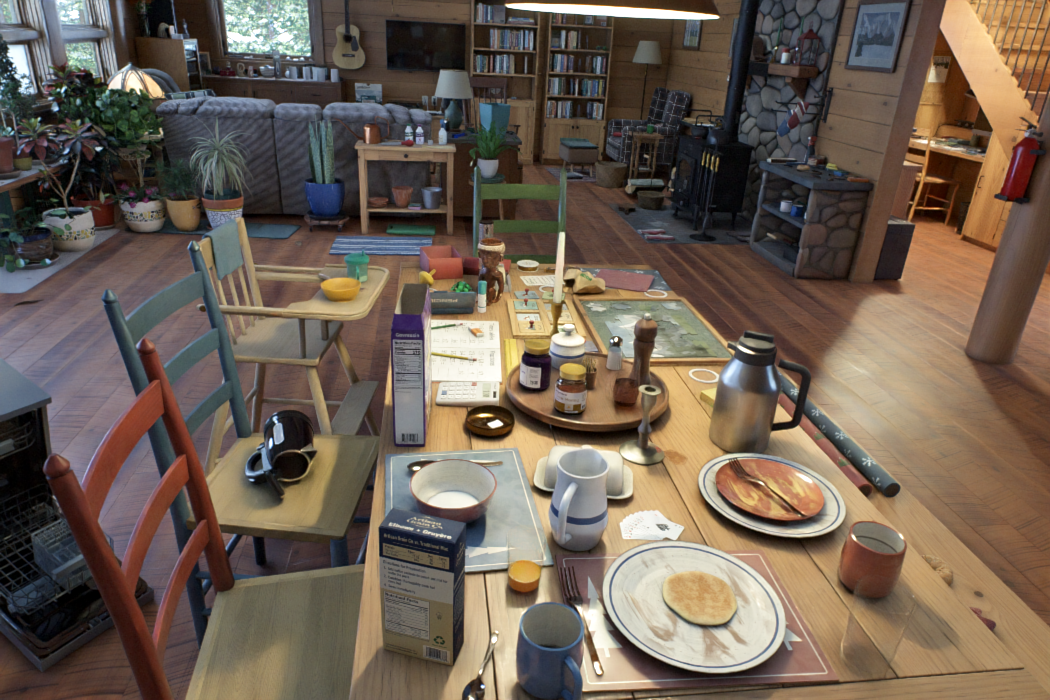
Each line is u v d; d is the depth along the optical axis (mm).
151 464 2670
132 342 1498
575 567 1149
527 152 9204
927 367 3897
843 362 3899
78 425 2893
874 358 3974
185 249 5148
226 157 5320
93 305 4078
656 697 939
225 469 1870
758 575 1122
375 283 2405
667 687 945
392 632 964
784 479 1395
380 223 6125
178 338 3723
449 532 896
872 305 4813
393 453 1438
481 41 8853
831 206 5073
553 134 9185
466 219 6419
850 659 1011
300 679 1285
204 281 1828
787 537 1257
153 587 2098
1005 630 1496
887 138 4850
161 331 3794
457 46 8794
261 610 1430
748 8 5971
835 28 5426
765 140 6506
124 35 7097
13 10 5543
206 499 1385
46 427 2021
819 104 5574
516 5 1512
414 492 1232
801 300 4832
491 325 2079
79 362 3410
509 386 1642
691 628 1030
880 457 2997
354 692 918
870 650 1029
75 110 5282
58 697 1746
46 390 3143
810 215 5071
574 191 7854
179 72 7658
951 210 7700
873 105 5017
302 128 5737
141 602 2018
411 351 1373
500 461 1416
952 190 7683
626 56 9185
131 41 7418
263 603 1447
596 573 1138
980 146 7289
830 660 1008
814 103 5703
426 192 5783
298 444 1798
